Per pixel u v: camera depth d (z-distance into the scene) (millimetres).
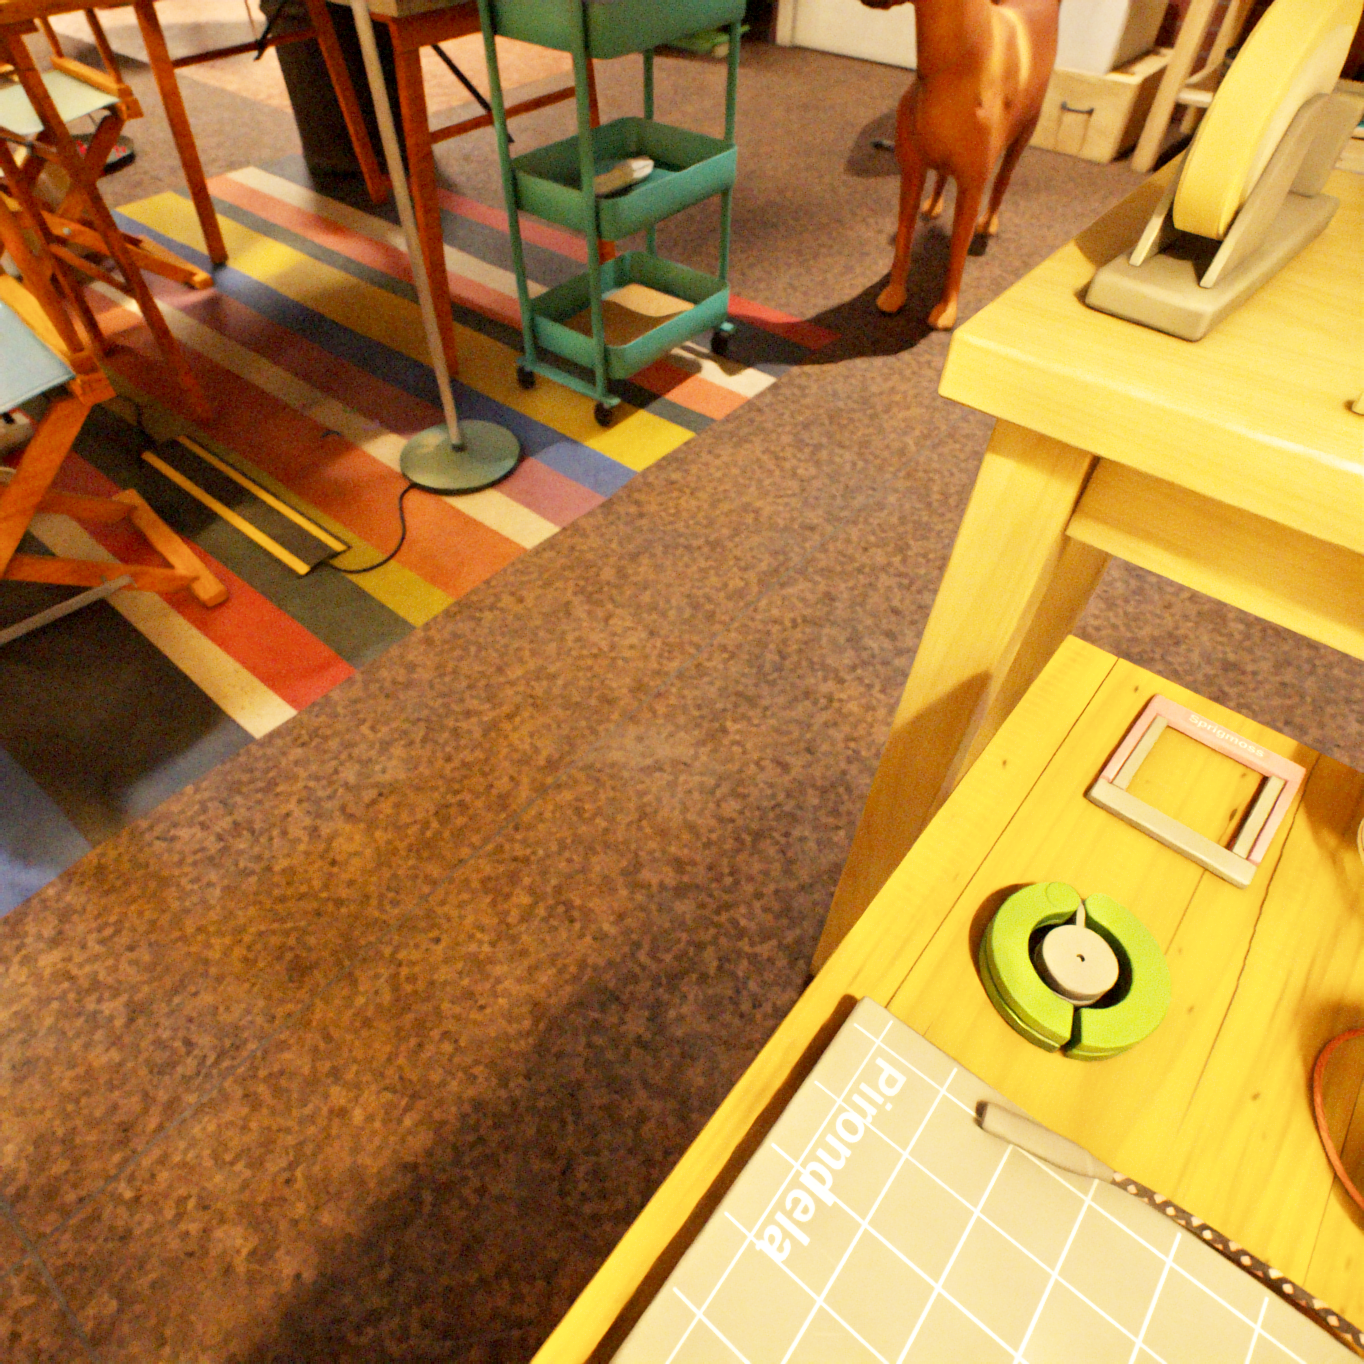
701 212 2693
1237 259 417
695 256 2479
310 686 1394
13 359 1225
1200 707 419
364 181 2868
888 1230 260
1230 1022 319
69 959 1091
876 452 1830
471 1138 954
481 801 1248
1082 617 1499
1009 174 2433
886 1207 264
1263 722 1344
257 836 1210
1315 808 381
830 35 3850
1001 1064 309
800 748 1312
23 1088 989
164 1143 951
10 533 1252
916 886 356
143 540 1638
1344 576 410
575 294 1989
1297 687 1392
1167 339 418
